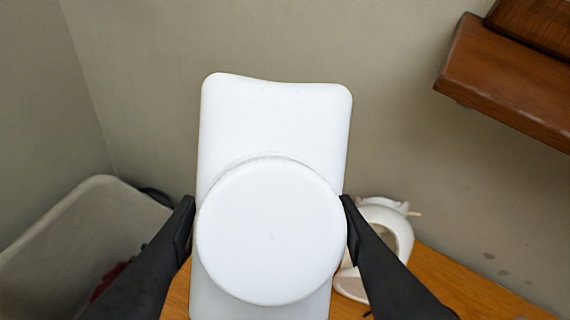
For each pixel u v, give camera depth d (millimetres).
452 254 635
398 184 581
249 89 149
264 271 129
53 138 837
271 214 126
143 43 647
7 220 834
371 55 450
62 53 743
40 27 670
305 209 127
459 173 509
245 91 149
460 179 515
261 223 126
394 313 91
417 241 613
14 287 894
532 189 470
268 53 526
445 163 509
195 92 671
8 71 656
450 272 590
